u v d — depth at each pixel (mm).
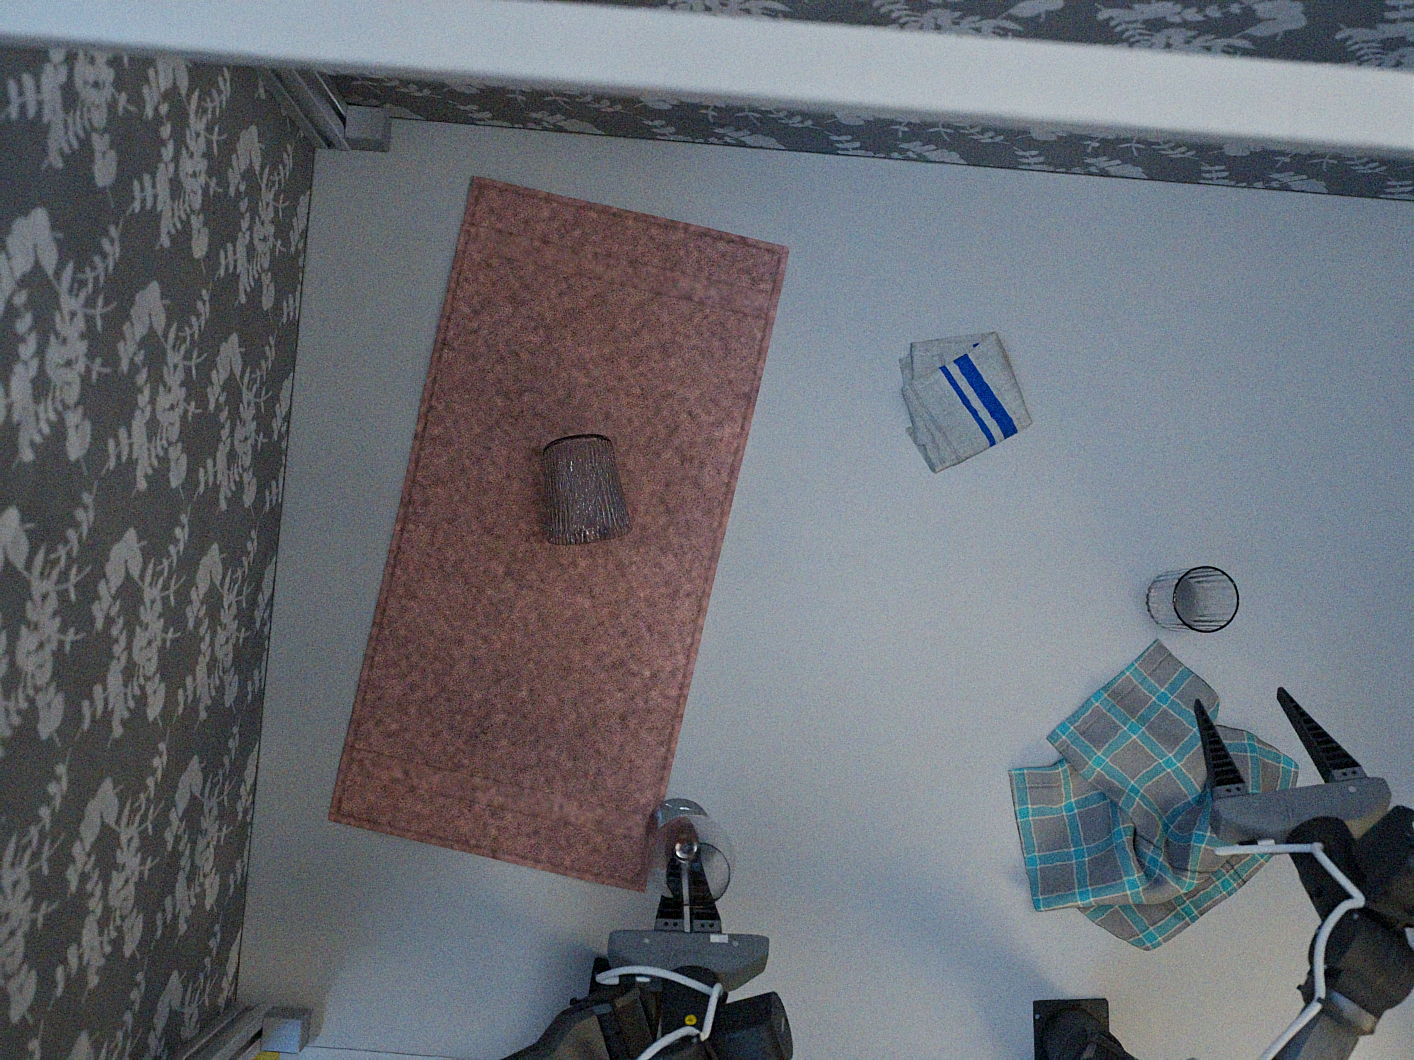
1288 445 1488
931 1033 1460
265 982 1461
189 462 1207
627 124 1463
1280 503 1485
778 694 1475
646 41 650
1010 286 1495
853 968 1463
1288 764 1470
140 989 1190
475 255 1492
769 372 1491
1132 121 649
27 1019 981
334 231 1497
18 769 938
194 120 1157
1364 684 1477
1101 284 1496
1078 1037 1338
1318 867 1131
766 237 1497
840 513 1484
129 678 1114
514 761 1468
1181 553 1483
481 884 1466
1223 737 1463
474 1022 1460
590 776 1467
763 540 1483
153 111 1074
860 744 1473
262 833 1468
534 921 1464
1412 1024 1461
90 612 1032
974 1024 1460
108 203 1008
